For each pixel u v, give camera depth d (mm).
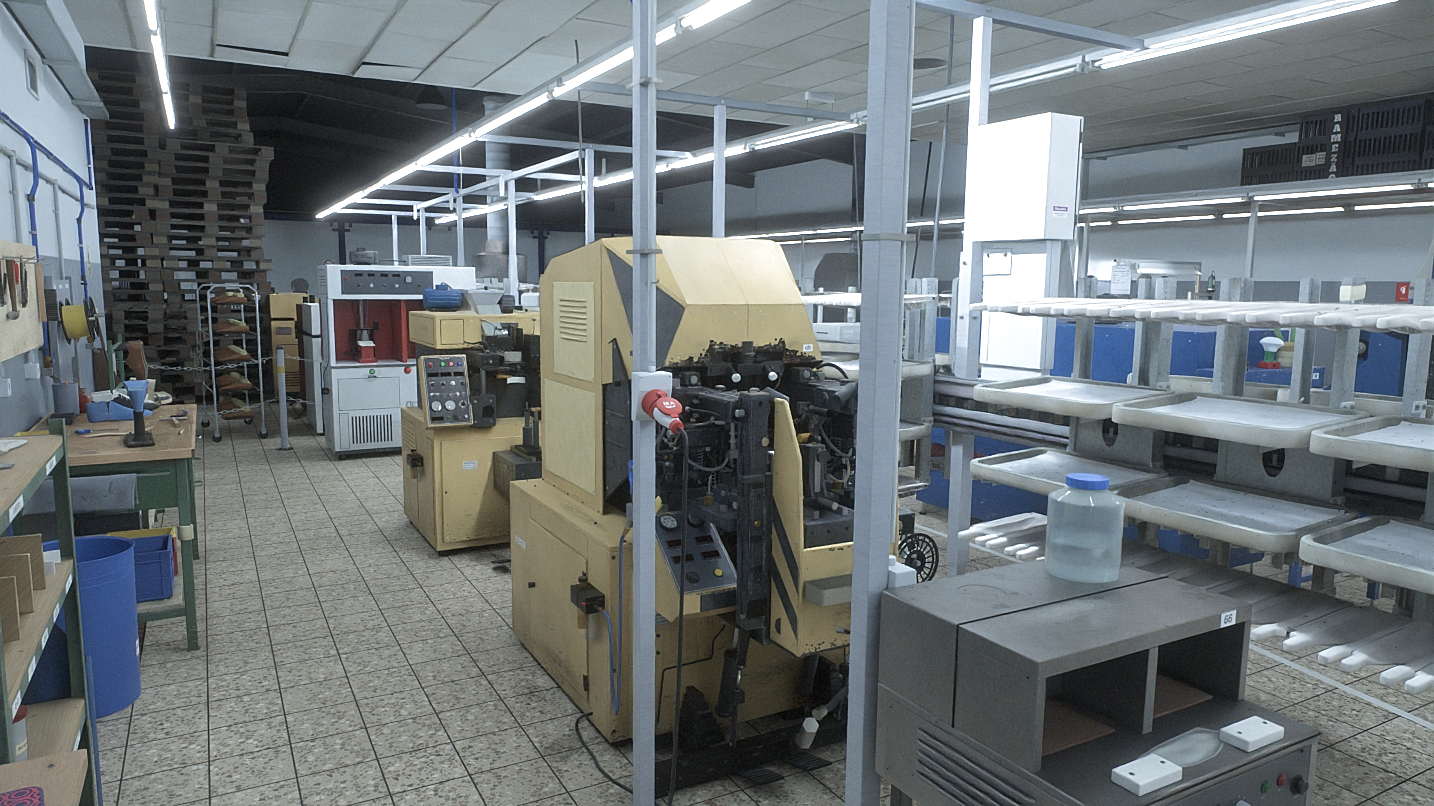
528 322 5639
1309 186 8973
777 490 2778
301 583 4911
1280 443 2471
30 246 4519
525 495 3868
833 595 2645
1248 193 9514
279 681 3711
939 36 7484
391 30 7495
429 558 5380
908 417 4449
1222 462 3073
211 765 3064
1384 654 2399
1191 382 3498
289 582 4925
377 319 8800
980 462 3516
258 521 6157
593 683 3275
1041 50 7883
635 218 2530
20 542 2082
